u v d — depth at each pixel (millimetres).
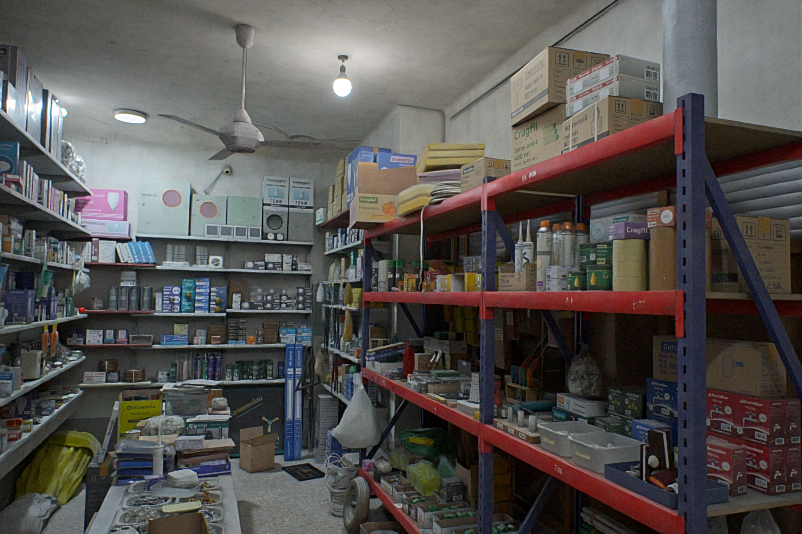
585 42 3273
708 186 1603
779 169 2188
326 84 4606
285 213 6546
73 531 4274
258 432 6088
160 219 6066
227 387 6466
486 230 2693
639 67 2033
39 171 4823
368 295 4567
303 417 6742
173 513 2620
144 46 3960
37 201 4061
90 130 5991
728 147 1933
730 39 2356
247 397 6416
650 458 1791
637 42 2872
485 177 2722
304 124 5699
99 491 3612
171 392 3896
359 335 6115
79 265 5448
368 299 4563
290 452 6194
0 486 4543
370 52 3984
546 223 2290
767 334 2219
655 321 2770
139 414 3855
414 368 4287
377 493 4155
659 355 2183
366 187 4208
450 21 3515
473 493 3614
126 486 2971
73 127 5914
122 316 6132
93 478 3603
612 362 3050
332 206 6116
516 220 3504
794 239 2122
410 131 5086
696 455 1531
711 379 1967
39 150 4054
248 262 6332
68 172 4749
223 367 6442
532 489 3733
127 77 4540
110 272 6110
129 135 6134
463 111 4818
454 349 4056
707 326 2484
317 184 6910
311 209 6663
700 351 1550
